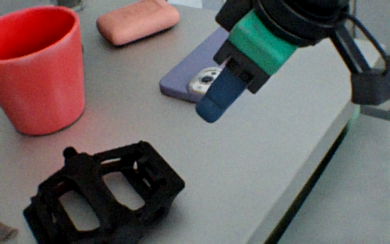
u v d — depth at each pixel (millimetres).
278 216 465
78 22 531
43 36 584
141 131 544
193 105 569
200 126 540
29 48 588
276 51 327
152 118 559
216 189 470
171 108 569
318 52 622
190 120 550
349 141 598
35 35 583
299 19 316
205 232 434
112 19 684
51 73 511
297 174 477
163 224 445
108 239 412
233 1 352
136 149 487
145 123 554
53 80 517
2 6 774
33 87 511
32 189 495
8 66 490
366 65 331
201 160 501
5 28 568
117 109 578
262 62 333
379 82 321
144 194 463
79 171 470
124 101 588
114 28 668
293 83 580
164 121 553
